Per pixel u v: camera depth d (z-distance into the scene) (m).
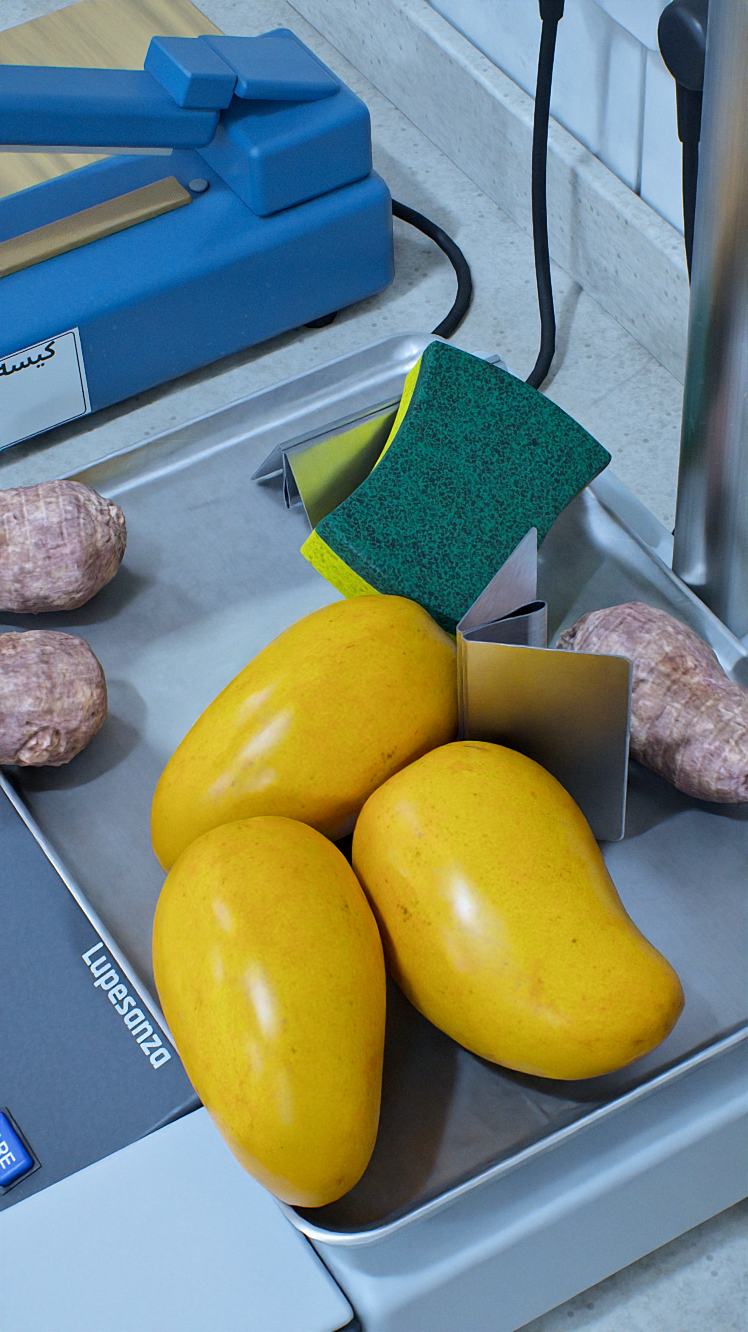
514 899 0.724
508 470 0.852
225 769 0.761
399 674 0.771
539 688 0.762
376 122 1.197
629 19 0.992
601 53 1.047
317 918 0.705
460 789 0.744
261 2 1.263
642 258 1.056
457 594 0.831
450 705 0.783
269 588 0.885
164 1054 0.784
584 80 1.068
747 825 0.811
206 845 0.731
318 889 0.713
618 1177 0.754
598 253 1.087
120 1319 0.724
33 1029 0.803
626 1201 0.764
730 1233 0.817
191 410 1.074
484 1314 0.762
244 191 1.051
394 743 0.768
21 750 0.807
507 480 0.851
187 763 0.770
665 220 1.056
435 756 0.759
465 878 0.727
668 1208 0.782
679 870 0.800
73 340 1.029
